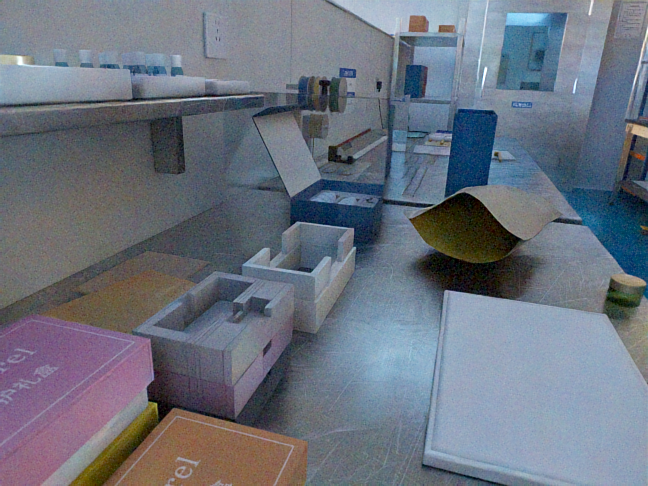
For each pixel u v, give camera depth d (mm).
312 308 527
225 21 971
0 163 546
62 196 638
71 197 653
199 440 303
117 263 708
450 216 928
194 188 956
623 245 3309
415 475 349
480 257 788
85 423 267
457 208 958
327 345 514
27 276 601
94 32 655
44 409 248
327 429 391
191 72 893
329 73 1758
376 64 2588
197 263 717
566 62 4557
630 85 4749
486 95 4849
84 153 665
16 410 246
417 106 5397
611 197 4431
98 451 286
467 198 984
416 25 2979
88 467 279
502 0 4550
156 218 846
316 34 1559
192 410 364
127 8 710
